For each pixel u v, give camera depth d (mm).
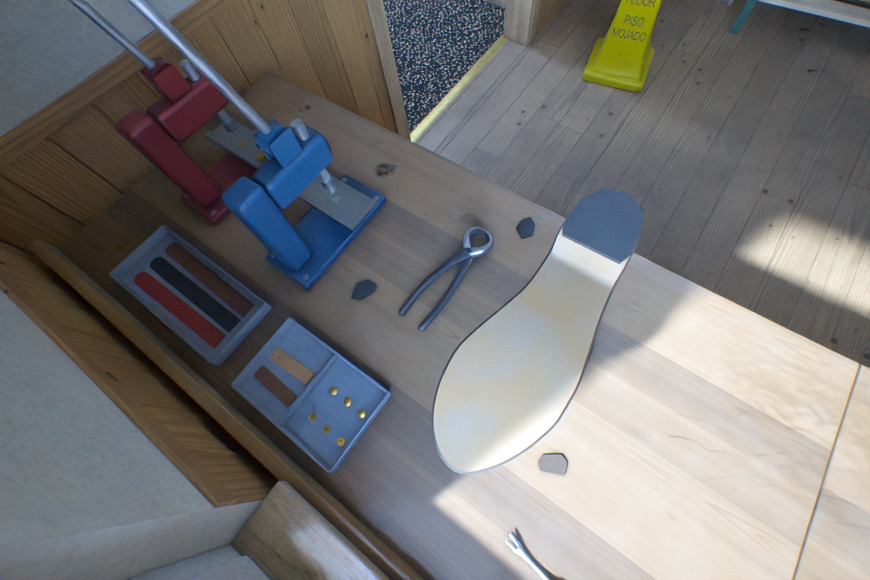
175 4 803
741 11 2071
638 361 617
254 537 498
